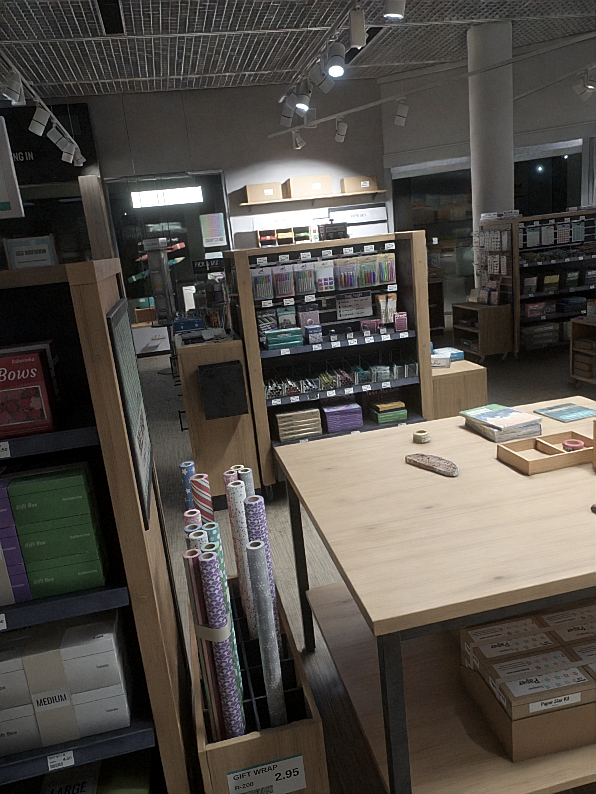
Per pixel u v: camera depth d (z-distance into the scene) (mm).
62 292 1304
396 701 1141
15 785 1334
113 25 5951
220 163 8845
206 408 3107
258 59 7518
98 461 1400
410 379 3453
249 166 8936
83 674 1185
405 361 3642
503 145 7377
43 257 6767
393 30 7043
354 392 3392
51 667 1168
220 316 5215
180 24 6145
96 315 1041
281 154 8992
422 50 7972
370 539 1349
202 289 7477
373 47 7550
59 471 1156
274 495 3518
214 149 8787
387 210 9492
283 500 3438
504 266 5906
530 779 1316
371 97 9078
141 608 1177
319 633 2257
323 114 8990
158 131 8583
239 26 6335
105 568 1212
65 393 1275
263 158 8952
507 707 1352
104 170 8551
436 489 1566
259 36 6689
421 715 1516
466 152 8834
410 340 3513
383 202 9461
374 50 7689
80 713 1202
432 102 8846
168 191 8689
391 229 9546
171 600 1735
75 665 1177
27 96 8087
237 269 3104
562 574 1145
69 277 1018
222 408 3125
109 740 1194
